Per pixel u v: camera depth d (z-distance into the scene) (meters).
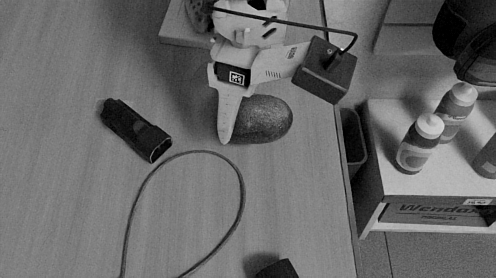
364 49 1.171
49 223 0.484
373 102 1.314
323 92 0.395
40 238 0.475
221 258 0.458
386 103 1.310
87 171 0.517
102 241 0.472
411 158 1.124
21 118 0.561
